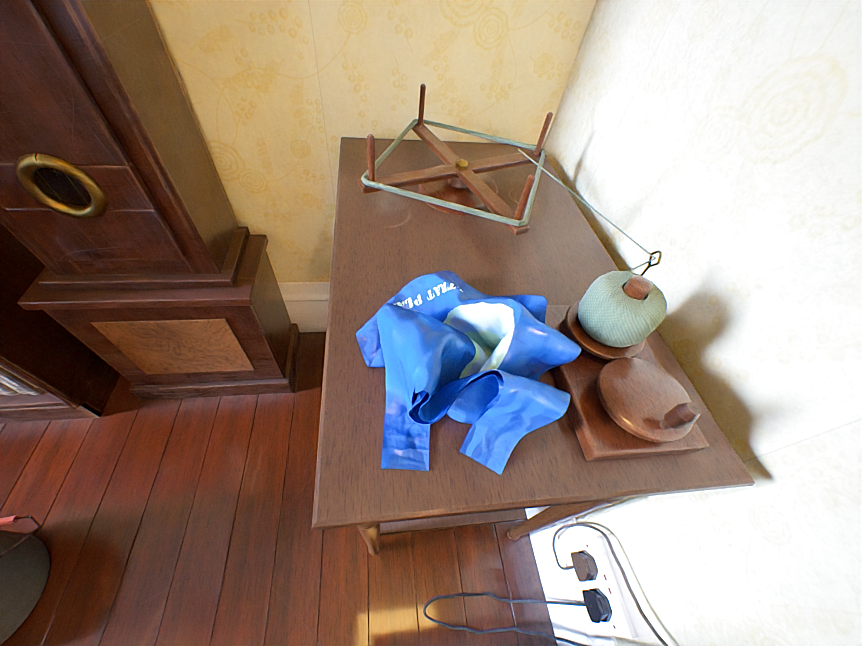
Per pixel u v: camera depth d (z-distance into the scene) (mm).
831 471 330
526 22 659
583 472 352
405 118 771
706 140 442
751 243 394
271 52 656
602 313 365
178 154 632
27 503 906
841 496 324
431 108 761
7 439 995
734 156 409
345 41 654
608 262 562
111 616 788
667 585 526
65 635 763
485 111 777
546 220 620
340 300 465
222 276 784
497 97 756
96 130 520
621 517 623
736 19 402
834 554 330
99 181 580
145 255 707
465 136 816
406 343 333
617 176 604
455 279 464
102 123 515
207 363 988
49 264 720
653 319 350
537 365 372
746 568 411
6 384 932
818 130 332
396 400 378
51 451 986
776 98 365
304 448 1049
